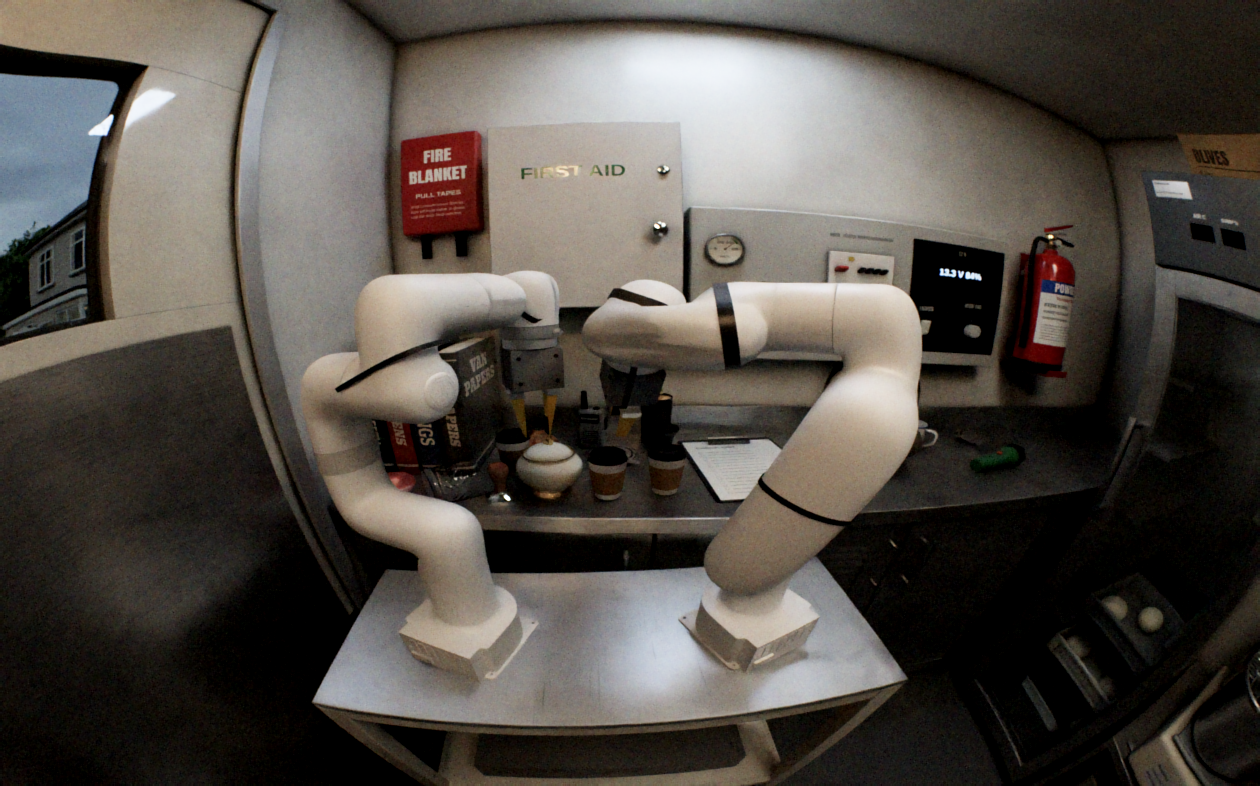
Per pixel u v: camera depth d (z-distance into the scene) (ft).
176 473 1.350
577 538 2.438
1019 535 2.368
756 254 2.735
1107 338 2.912
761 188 2.771
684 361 1.248
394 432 2.705
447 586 1.446
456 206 2.822
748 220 2.640
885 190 2.676
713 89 2.452
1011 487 2.293
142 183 0.972
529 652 1.675
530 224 2.543
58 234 17.893
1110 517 1.821
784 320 1.142
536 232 2.564
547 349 1.846
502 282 1.448
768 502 1.034
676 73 2.411
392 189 2.886
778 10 1.795
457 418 2.638
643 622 1.864
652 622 1.861
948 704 2.704
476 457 2.866
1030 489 2.228
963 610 2.721
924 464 2.772
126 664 0.823
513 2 1.856
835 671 1.441
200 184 1.270
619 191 2.430
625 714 1.331
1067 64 0.876
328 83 1.793
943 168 2.521
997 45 1.234
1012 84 1.787
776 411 3.450
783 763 1.915
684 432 3.569
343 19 1.544
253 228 1.625
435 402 1.198
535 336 1.777
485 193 2.892
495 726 1.283
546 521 2.318
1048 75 1.266
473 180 2.737
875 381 0.931
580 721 1.299
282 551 1.941
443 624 1.567
